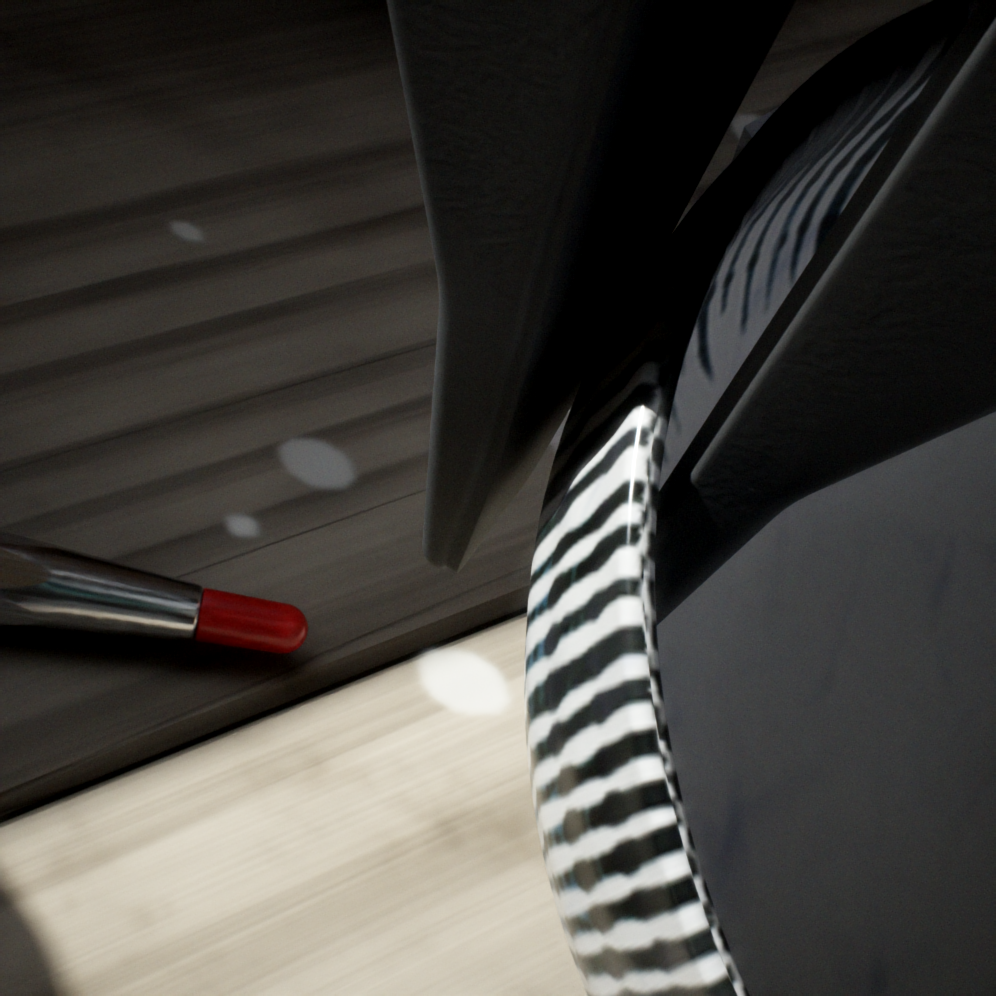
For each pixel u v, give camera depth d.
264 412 0.257
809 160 0.163
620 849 0.136
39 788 0.213
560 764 0.144
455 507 0.155
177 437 0.251
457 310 0.141
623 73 0.124
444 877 0.216
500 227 0.133
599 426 0.145
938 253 0.117
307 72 0.308
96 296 0.265
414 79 0.128
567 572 0.144
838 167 0.172
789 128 0.149
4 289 0.262
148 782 0.216
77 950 0.201
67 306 0.262
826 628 0.187
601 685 0.137
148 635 0.224
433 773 0.224
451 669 0.234
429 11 0.124
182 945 0.204
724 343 0.179
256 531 0.243
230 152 0.291
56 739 0.217
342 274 0.279
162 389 0.256
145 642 0.228
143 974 0.200
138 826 0.212
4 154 0.280
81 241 0.271
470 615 0.242
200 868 0.210
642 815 0.132
